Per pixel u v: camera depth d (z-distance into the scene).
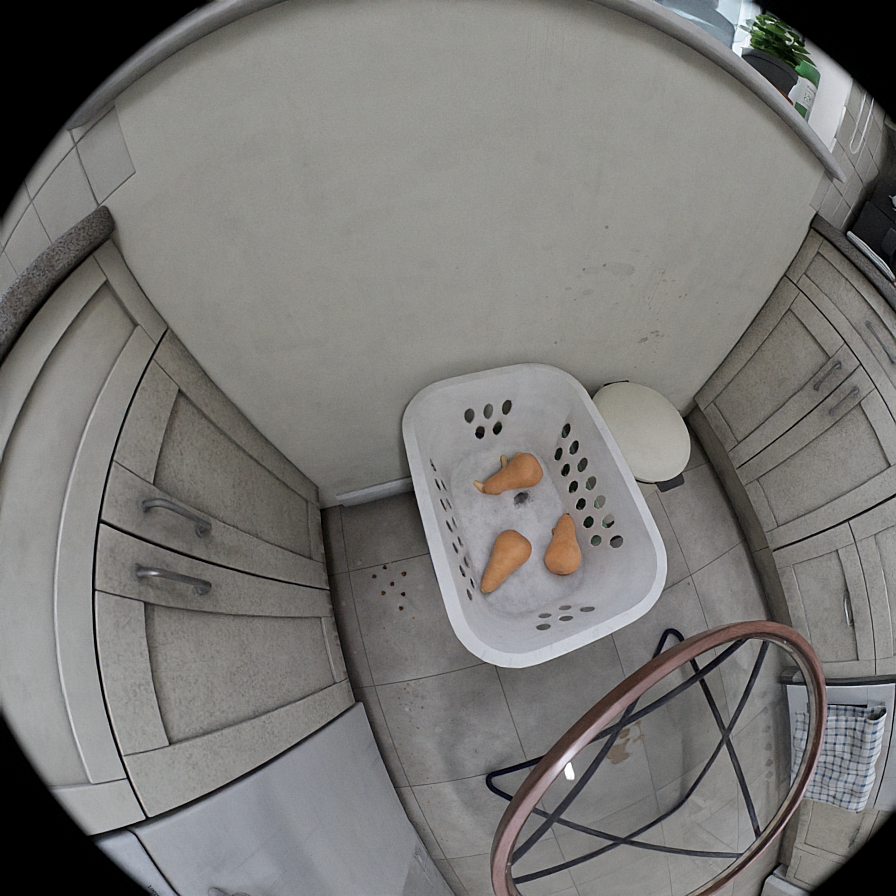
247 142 0.115
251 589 0.344
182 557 0.228
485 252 0.334
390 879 0.177
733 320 0.555
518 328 0.473
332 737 0.363
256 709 0.244
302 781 0.227
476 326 0.448
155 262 0.159
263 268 0.250
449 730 0.598
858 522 0.339
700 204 0.276
